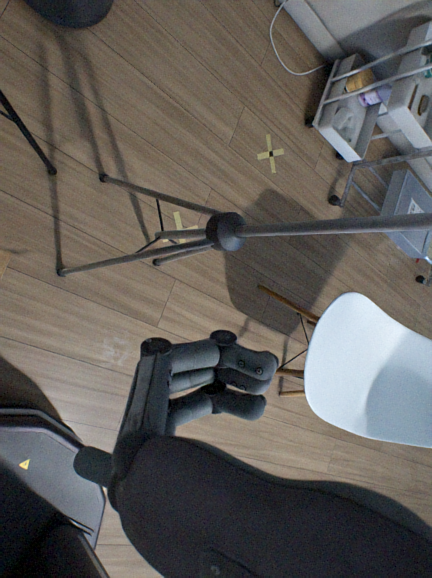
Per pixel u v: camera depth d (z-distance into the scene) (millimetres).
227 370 206
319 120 1765
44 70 1175
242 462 130
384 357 1577
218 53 1531
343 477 2241
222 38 1537
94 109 1270
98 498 1105
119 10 1293
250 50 1622
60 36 1194
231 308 1666
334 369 1410
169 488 123
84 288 1295
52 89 1192
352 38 1747
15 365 1190
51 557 950
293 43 1760
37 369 1228
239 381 202
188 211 1506
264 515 112
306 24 1746
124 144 1337
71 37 1213
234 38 1570
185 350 190
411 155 1712
